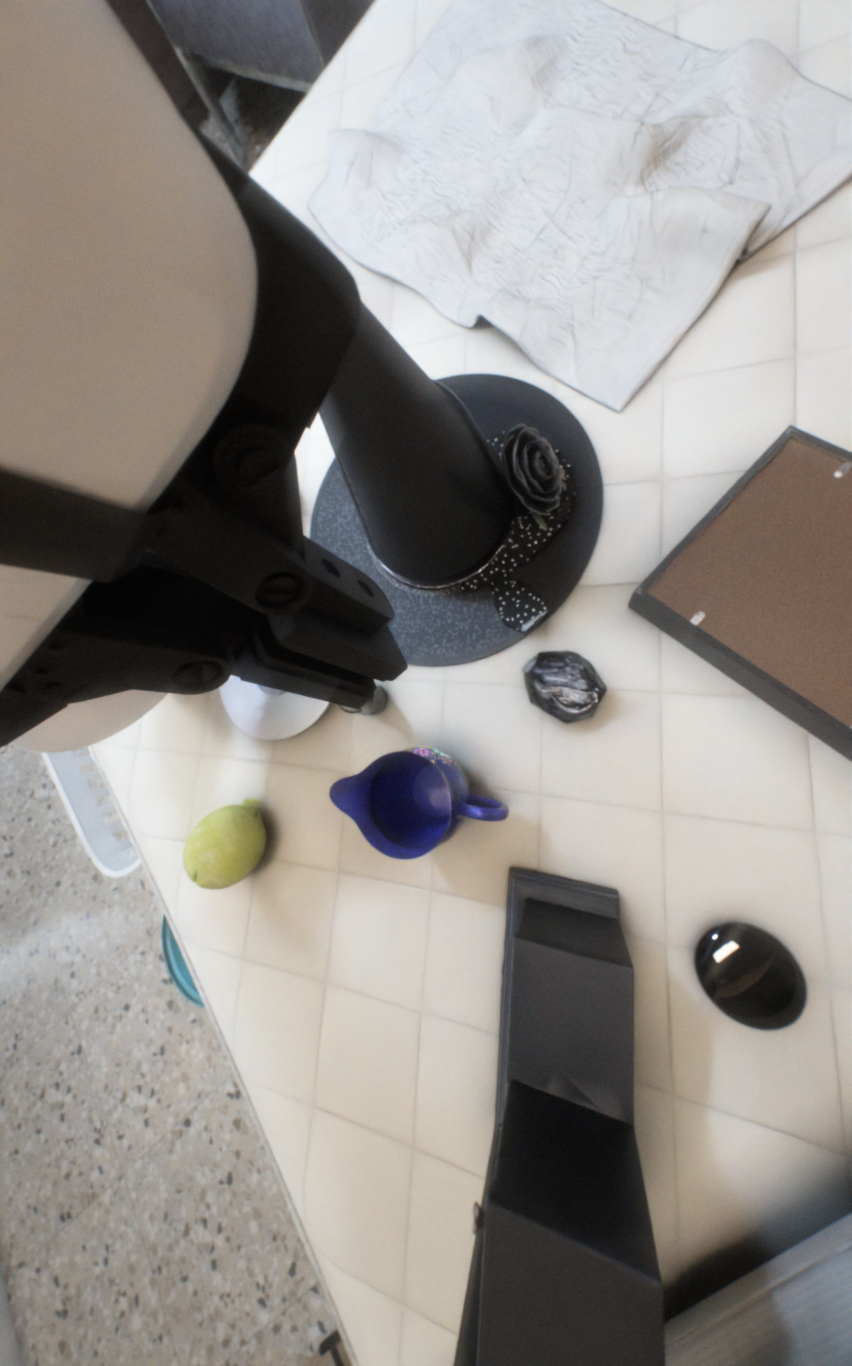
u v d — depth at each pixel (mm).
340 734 588
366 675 114
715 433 502
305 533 659
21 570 55
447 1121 477
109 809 1192
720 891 434
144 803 670
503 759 516
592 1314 252
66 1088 1311
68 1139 1282
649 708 477
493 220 625
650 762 469
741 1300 352
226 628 92
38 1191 1284
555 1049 357
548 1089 354
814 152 515
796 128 525
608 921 431
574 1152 309
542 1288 260
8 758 1612
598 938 392
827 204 506
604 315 560
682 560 446
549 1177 290
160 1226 1160
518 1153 303
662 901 447
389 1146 491
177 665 87
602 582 513
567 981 361
